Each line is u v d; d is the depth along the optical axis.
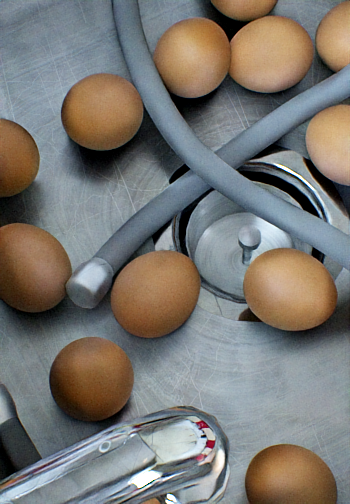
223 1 0.849
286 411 0.779
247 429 0.774
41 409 0.777
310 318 0.769
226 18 0.880
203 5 0.883
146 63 0.824
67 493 0.368
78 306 0.802
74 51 0.868
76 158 0.839
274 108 0.855
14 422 0.755
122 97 0.807
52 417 0.775
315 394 0.783
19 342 0.792
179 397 0.781
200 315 0.801
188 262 0.773
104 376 0.734
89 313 0.800
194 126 0.849
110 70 0.863
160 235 0.821
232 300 0.807
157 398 0.781
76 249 0.816
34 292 0.766
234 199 0.800
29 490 0.368
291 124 0.827
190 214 0.857
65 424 0.774
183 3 0.883
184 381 0.785
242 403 0.780
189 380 0.785
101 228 0.822
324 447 0.771
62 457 0.374
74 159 0.839
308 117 0.829
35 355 0.789
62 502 0.367
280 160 0.842
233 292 0.857
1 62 0.864
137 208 0.827
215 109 0.854
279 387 0.784
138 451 0.374
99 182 0.833
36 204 0.827
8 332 0.794
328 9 0.883
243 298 0.822
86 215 0.825
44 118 0.850
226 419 0.777
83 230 0.821
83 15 0.878
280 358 0.791
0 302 0.802
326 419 0.777
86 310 0.801
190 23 0.819
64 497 0.367
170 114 0.818
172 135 0.815
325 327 0.799
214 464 0.391
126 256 0.793
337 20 0.831
